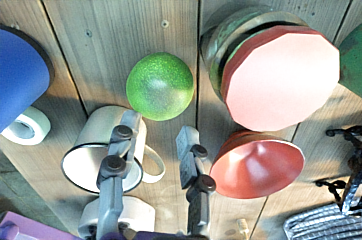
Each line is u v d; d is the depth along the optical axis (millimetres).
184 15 198
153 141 303
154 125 284
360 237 382
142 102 174
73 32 205
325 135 307
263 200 416
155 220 455
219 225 479
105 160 102
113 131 120
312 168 356
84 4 190
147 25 203
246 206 429
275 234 522
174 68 163
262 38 113
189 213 115
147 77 162
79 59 222
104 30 204
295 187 391
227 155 297
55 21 198
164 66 161
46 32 203
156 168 342
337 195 352
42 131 258
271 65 117
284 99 132
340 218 417
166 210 429
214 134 297
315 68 119
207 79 242
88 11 193
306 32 107
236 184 301
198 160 131
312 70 120
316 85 126
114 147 117
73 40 209
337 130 292
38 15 194
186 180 126
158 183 368
